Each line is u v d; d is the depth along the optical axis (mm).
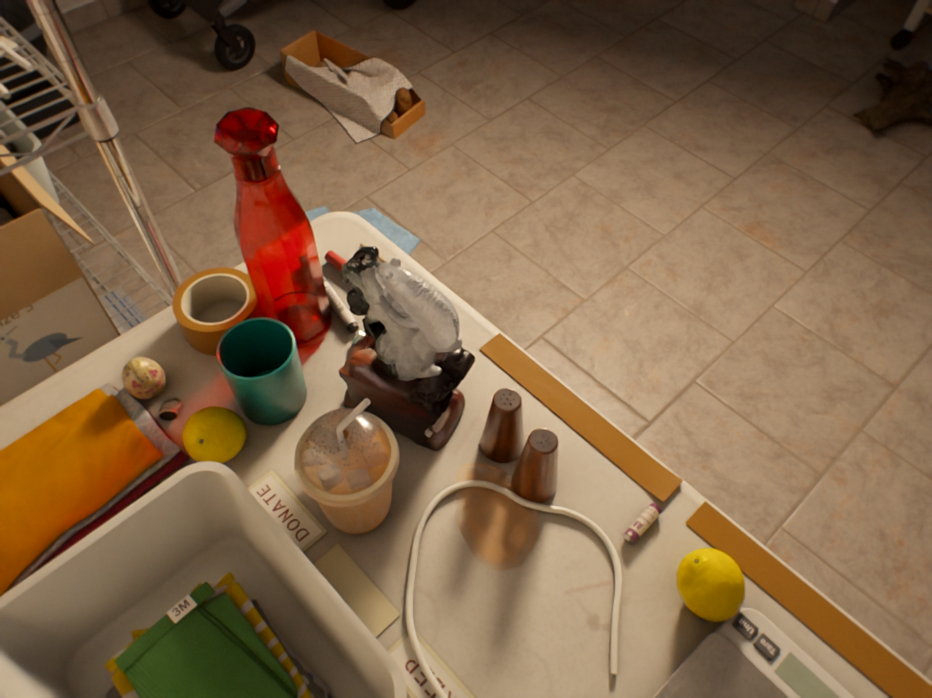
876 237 2067
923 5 2456
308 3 2697
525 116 2348
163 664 625
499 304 1903
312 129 2292
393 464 680
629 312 1895
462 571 749
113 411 830
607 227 2070
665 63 2527
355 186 2147
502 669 696
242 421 800
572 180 2180
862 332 1873
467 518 781
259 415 821
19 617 618
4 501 767
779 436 1694
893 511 1594
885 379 1793
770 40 2617
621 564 757
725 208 2123
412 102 2338
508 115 2350
